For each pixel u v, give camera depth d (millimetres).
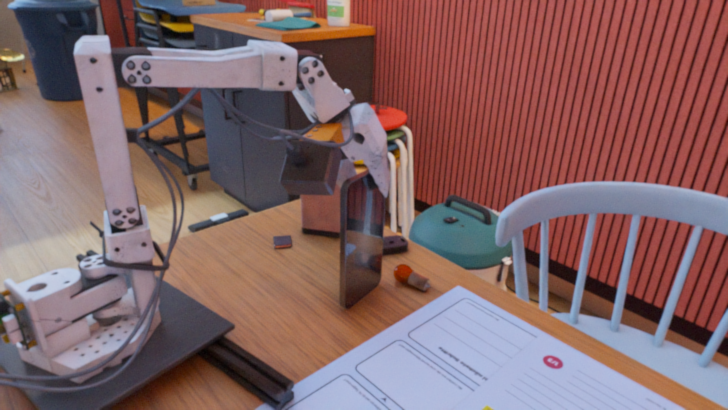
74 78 4045
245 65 408
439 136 1949
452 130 1894
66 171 2809
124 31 2762
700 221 902
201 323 489
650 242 1473
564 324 548
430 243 1556
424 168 2055
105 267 437
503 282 1646
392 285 604
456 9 1746
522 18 1569
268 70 413
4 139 3247
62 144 3197
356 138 479
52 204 2440
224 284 595
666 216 929
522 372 478
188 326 484
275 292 584
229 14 2283
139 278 442
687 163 1345
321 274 620
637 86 1383
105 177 393
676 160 1363
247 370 443
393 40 1991
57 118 3687
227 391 449
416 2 1856
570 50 1486
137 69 372
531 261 1792
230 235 700
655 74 1338
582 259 978
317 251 669
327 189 417
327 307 562
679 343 1603
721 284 1363
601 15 1402
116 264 422
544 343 516
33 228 2225
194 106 3838
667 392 464
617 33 1381
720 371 895
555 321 552
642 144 1409
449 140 1927
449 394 452
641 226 1472
